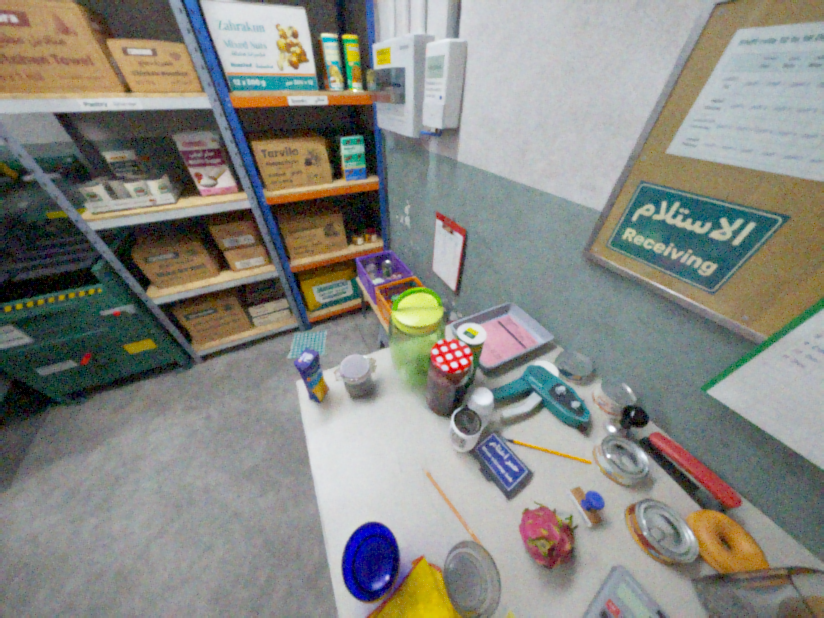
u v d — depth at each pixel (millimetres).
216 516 1156
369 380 648
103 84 975
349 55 1244
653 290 524
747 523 472
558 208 674
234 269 1589
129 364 1563
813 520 433
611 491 509
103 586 995
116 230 1562
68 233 1479
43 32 864
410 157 1283
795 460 432
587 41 519
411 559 436
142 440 1402
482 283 1056
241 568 1032
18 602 964
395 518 477
